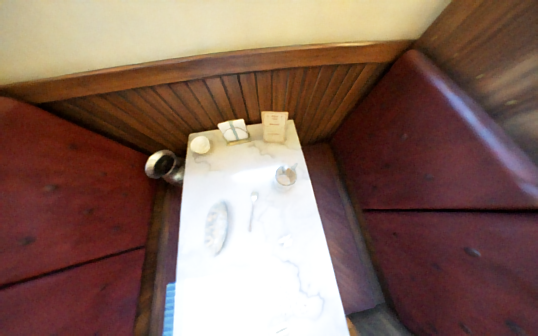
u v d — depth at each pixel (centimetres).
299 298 37.1
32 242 28.6
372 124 48.9
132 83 34.2
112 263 43.8
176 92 40.9
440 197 31.3
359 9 28.2
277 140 55.9
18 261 26.5
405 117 36.8
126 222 50.7
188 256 41.3
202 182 50.8
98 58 28.9
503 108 23.0
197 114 51.6
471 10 24.4
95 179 42.8
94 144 43.8
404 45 35.4
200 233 43.9
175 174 55.3
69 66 29.2
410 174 37.8
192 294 37.4
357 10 28.4
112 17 23.5
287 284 38.4
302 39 32.7
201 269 39.9
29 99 32.5
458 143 26.8
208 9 25.0
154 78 34.2
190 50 31.1
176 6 23.8
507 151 21.3
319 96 52.6
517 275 21.2
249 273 39.5
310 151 86.6
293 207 47.1
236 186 50.1
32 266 28.2
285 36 31.6
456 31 27.0
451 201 29.3
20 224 27.5
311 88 48.2
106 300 40.3
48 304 29.4
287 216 46.0
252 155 55.1
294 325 34.7
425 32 32.2
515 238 21.1
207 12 25.4
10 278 25.4
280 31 30.4
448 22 27.9
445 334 32.9
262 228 44.5
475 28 24.4
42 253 29.9
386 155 45.0
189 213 46.4
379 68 43.4
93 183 42.1
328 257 41.0
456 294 30.0
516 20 20.1
